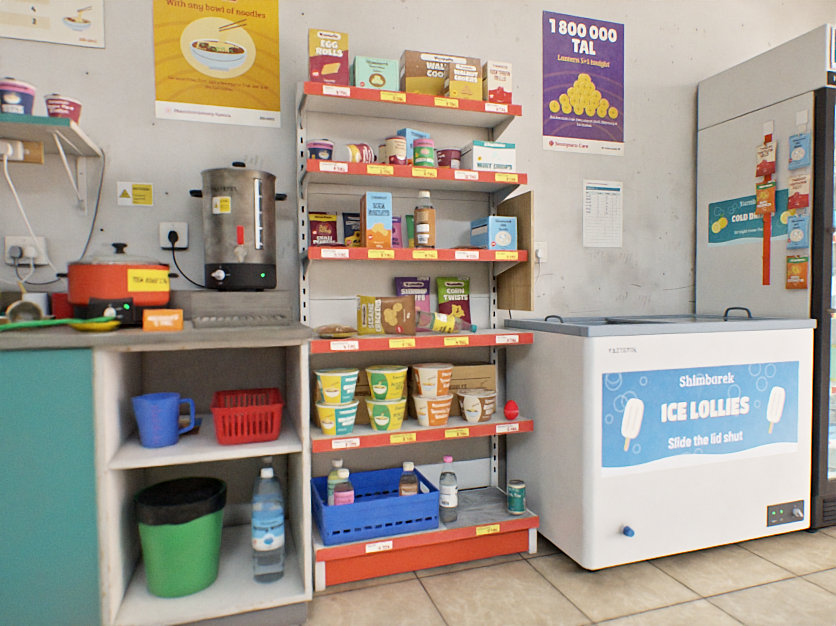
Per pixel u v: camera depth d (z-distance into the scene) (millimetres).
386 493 2156
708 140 2520
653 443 1826
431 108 1981
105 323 1371
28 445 1301
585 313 2461
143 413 1503
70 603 1340
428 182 2018
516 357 2187
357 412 1964
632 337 1786
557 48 2370
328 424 1803
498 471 2352
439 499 1934
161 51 1892
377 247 1890
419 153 1903
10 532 1296
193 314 1696
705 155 2538
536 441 2052
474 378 2101
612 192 2482
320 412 1810
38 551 1315
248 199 1744
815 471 2080
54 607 1329
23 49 1769
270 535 1585
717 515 1924
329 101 1899
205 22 1932
